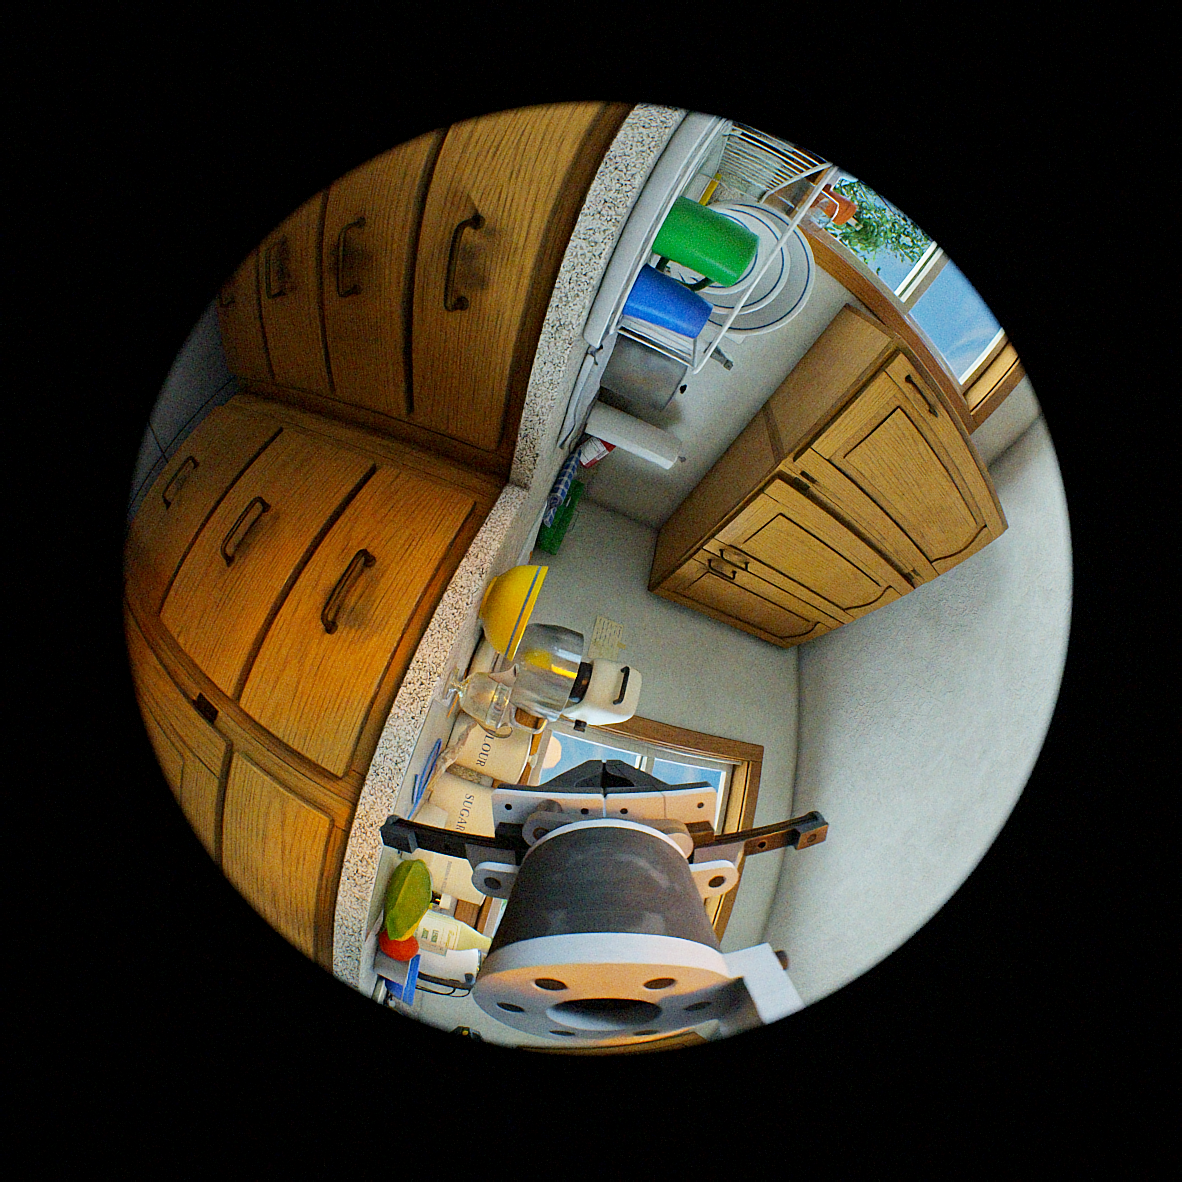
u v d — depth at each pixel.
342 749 0.254
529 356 0.324
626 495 1.278
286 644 0.271
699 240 0.204
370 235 0.169
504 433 0.429
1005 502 0.490
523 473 0.447
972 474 0.413
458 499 0.434
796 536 0.792
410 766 0.284
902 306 0.412
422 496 0.417
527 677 0.576
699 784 0.111
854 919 0.440
